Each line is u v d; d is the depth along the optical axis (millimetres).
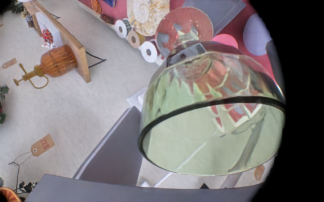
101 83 452
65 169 304
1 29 594
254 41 199
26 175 284
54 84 432
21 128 342
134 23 410
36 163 302
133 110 92
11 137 326
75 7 748
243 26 241
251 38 202
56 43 410
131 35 479
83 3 667
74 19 667
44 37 478
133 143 82
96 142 346
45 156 313
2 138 320
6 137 323
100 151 65
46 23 404
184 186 308
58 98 405
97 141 348
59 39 408
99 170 61
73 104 399
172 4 336
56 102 397
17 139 325
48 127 353
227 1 229
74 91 424
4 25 616
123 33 507
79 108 394
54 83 434
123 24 479
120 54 542
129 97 422
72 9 731
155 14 335
